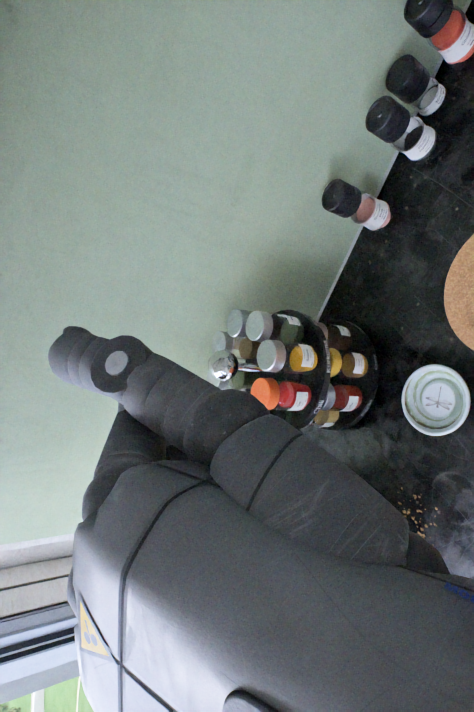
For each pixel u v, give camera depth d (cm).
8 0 36.7
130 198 50.4
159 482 8.1
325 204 60.6
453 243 57.2
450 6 50.3
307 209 63.4
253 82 50.0
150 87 45.2
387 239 66.1
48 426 62.2
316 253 68.9
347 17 51.1
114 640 7.6
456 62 56.4
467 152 56.4
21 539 71.8
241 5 45.2
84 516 8.5
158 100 46.2
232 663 6.1
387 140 56.1
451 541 54.6
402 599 6.0
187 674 6.6
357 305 70.1
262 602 6.3
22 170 43.8
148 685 7.2
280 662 5.9
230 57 47.4
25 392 57.4
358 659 5.6
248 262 63.5
